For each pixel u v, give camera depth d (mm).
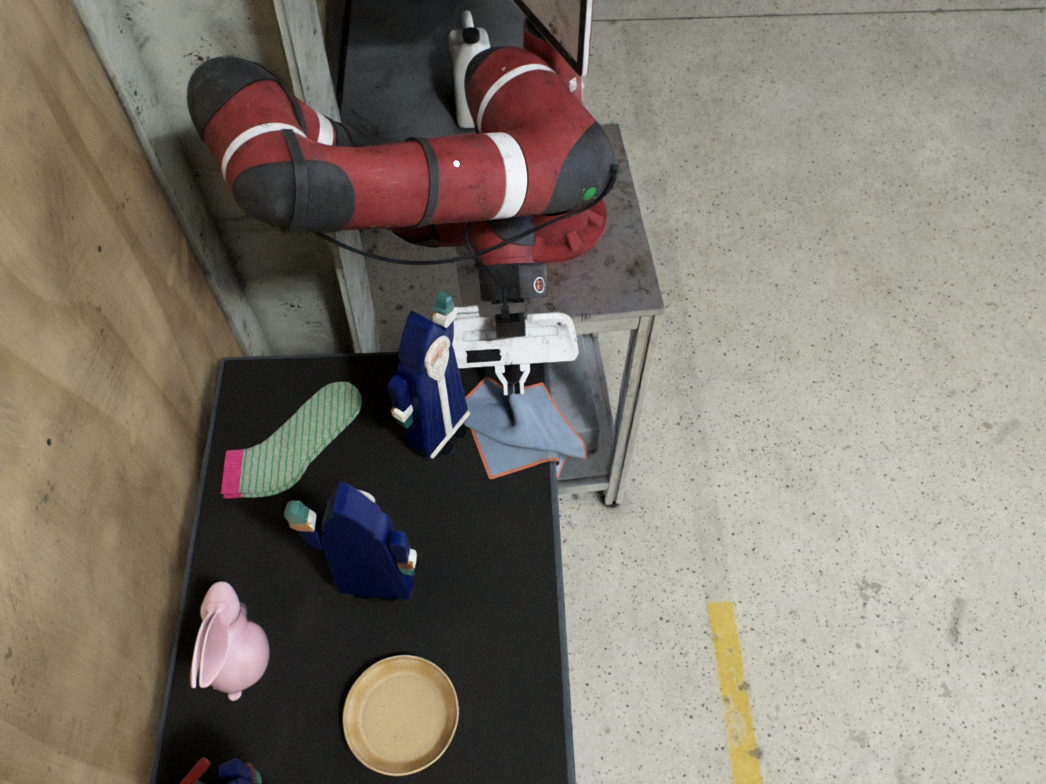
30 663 971
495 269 1297
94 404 1141
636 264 1516
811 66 2971
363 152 983
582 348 2087
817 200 2660
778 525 2122
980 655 1960
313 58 1317
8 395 946
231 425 1385
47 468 1021
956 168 2724
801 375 2340
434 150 1030
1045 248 2558
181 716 1160
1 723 913
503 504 1312
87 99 1150
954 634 1984
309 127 1101
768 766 1845
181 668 1192
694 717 1896
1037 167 2724
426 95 2557
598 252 1530
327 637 1212
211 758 1133
